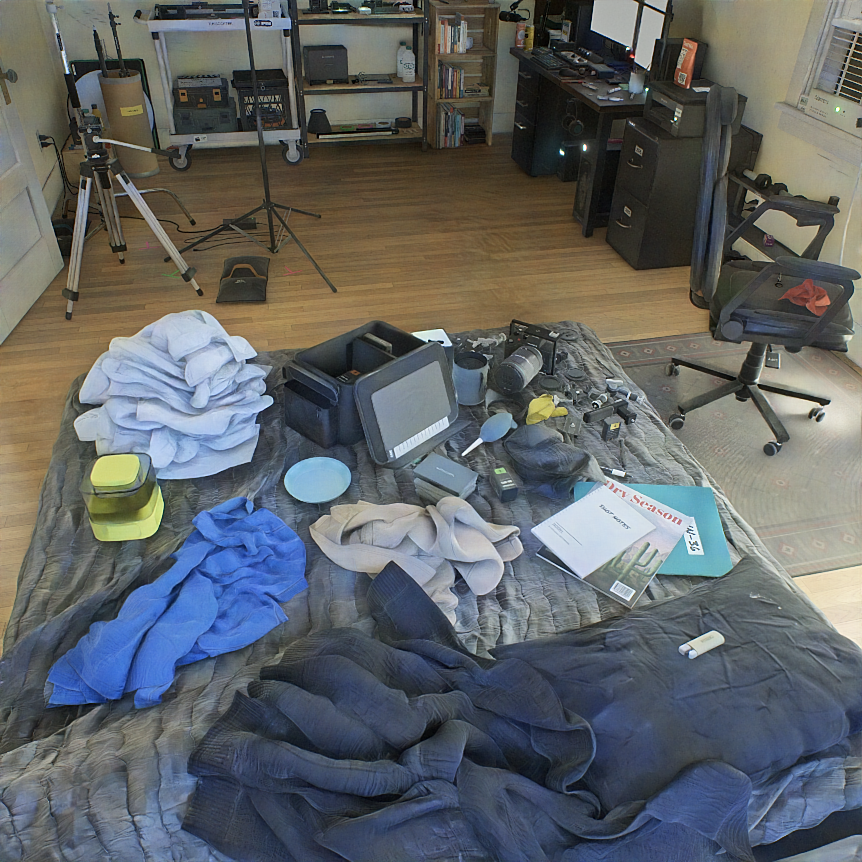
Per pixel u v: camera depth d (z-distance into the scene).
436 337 1.993
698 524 1.550
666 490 1.623
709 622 1.210
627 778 1.004
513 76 5.714
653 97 3.746
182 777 0.989
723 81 3.954
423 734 1.109
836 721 1.080
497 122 5.882
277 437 1.801
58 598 1.399
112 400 1.677
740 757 1.020
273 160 5.310
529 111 4.933
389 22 4.954
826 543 2.393
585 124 4.960
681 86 3.681
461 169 5.232
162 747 1.017
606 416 1.879
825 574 2.294
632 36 4.284
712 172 2.307
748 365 2.829
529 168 5.062
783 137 3.565
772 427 2.712
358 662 1.193
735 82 3.859
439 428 1.800
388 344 1.842
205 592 1.344
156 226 3.454
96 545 1.513
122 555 1.490
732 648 1.150
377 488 1.662
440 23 5.097
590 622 1.378
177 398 1.687
